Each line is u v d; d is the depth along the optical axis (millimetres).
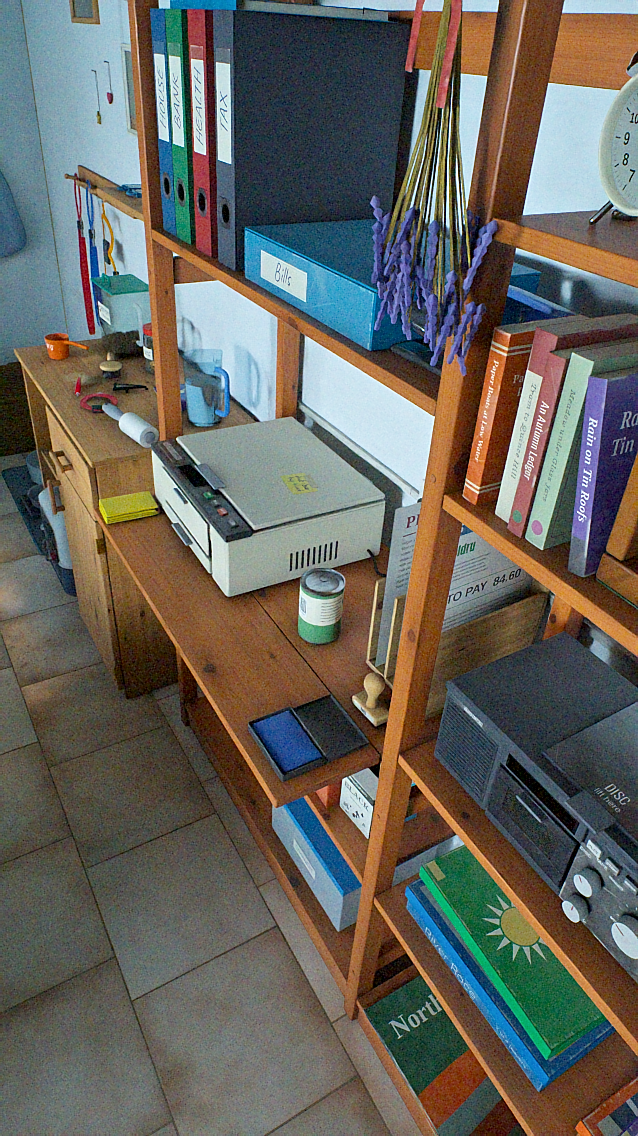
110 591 1929
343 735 1093
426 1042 1356
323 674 1200
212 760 1962
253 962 1571
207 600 1339
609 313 943
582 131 911
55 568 2488
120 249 2579
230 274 1112
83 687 2192
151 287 1408
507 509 741
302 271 955
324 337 915
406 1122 1352
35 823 1813
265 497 1362
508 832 902
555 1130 972
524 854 889
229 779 1829
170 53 1128
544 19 562
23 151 3118
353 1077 1407
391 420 1420
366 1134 1335
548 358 636
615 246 558
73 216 2992
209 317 2055
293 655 1233
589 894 775
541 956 1041
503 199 629
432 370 821
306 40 1007
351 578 1418
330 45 1026
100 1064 1401
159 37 1148
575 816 792
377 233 607
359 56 1054
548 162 965
